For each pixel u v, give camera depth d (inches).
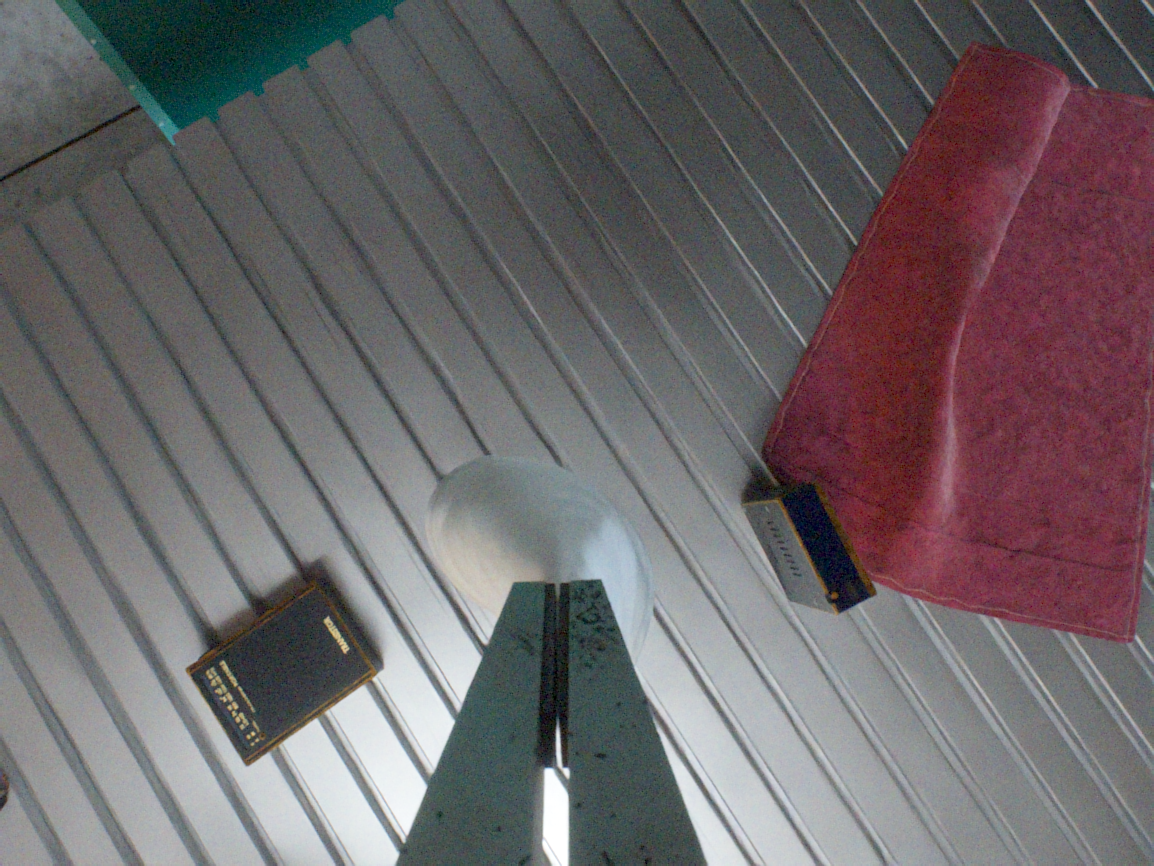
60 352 24.37
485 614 23.76
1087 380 24.95
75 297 25.07
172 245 25.35
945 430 23.61
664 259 25.23
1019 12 26.59
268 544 23.84
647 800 4.82
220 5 42.82
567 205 25.36
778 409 24.64
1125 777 23.68
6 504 23.82
